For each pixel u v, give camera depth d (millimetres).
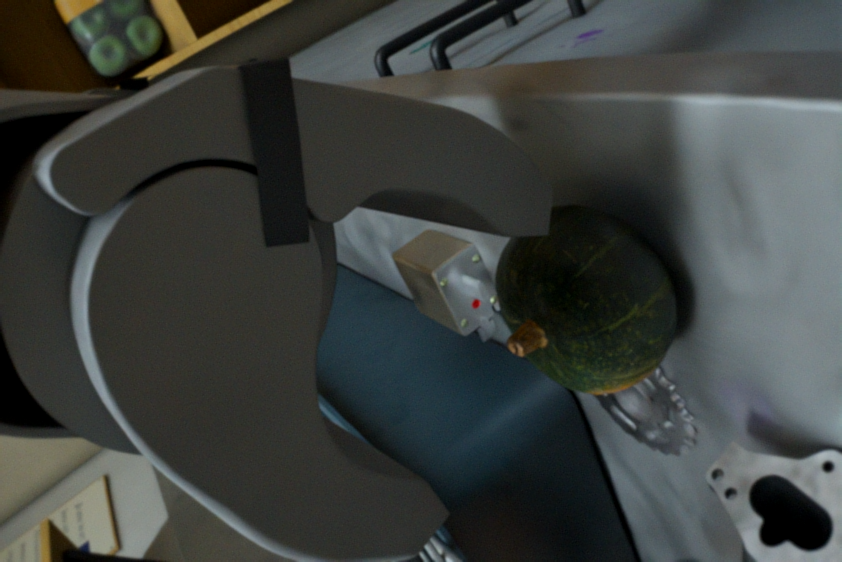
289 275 111
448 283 348
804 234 167
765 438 234
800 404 206
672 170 198
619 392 312
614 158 218
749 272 194
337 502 130
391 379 407
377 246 497
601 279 207
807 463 201
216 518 1084
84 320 90
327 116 109
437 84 316
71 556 874
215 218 100
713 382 244
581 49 381
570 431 357
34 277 95
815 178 153
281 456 117
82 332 93
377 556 149
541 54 410
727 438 257
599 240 211
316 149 109
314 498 125
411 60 595
